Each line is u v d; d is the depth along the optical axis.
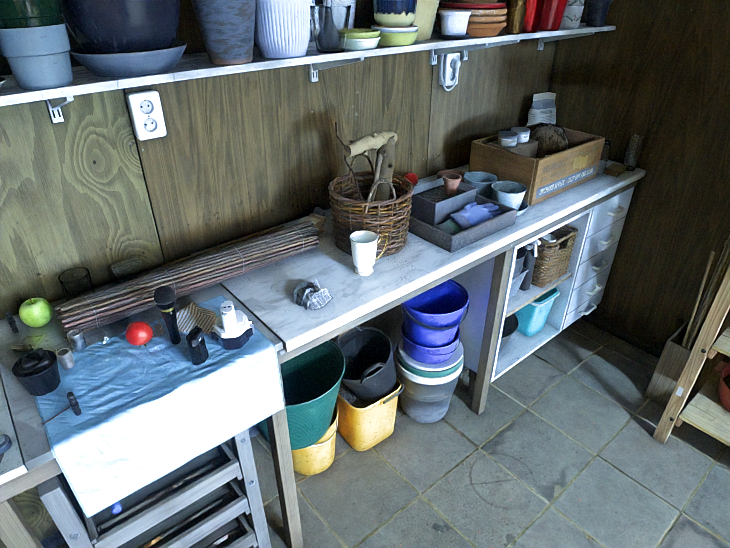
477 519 1.835
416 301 2.133
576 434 2.174
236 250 1.484
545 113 2.410
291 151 1.725
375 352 2.125
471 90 2.197
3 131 1.169
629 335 2.711
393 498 1.913
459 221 1.695
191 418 1.153
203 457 1.437
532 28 1.836
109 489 1.081
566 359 2.601
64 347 1.232
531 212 1.912
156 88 1.357
